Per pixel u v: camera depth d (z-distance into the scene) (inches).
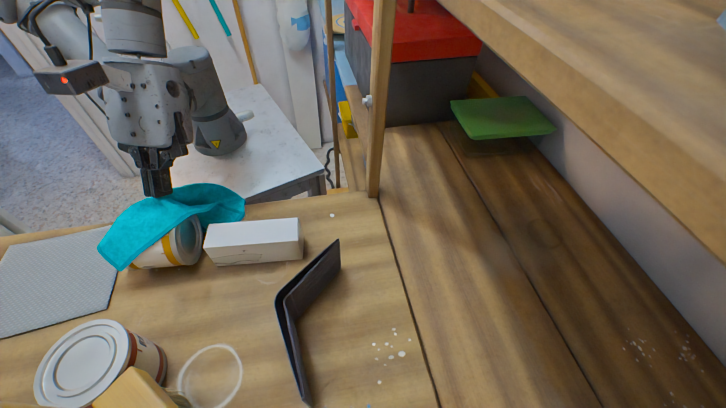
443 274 17.80
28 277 17.47
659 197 3.73
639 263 18.30
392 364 14.68
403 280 17.73
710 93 4.00
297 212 20.85
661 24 5.68
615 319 16.02
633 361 14.66
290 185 25.45
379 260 18.41
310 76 63.09
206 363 14.69
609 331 15.62
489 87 28.01
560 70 4.95
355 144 48.02
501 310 16.39
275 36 57.87
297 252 17.76
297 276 14.35
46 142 80.25
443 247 19.01
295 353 12.05
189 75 21.97
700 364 14.52
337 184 56.28
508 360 14.76
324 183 27.50
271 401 13.67
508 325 15.86
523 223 20.22
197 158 26.92
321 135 77.88
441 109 26.57
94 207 65.29
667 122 3.60
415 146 25.47
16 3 16.68
